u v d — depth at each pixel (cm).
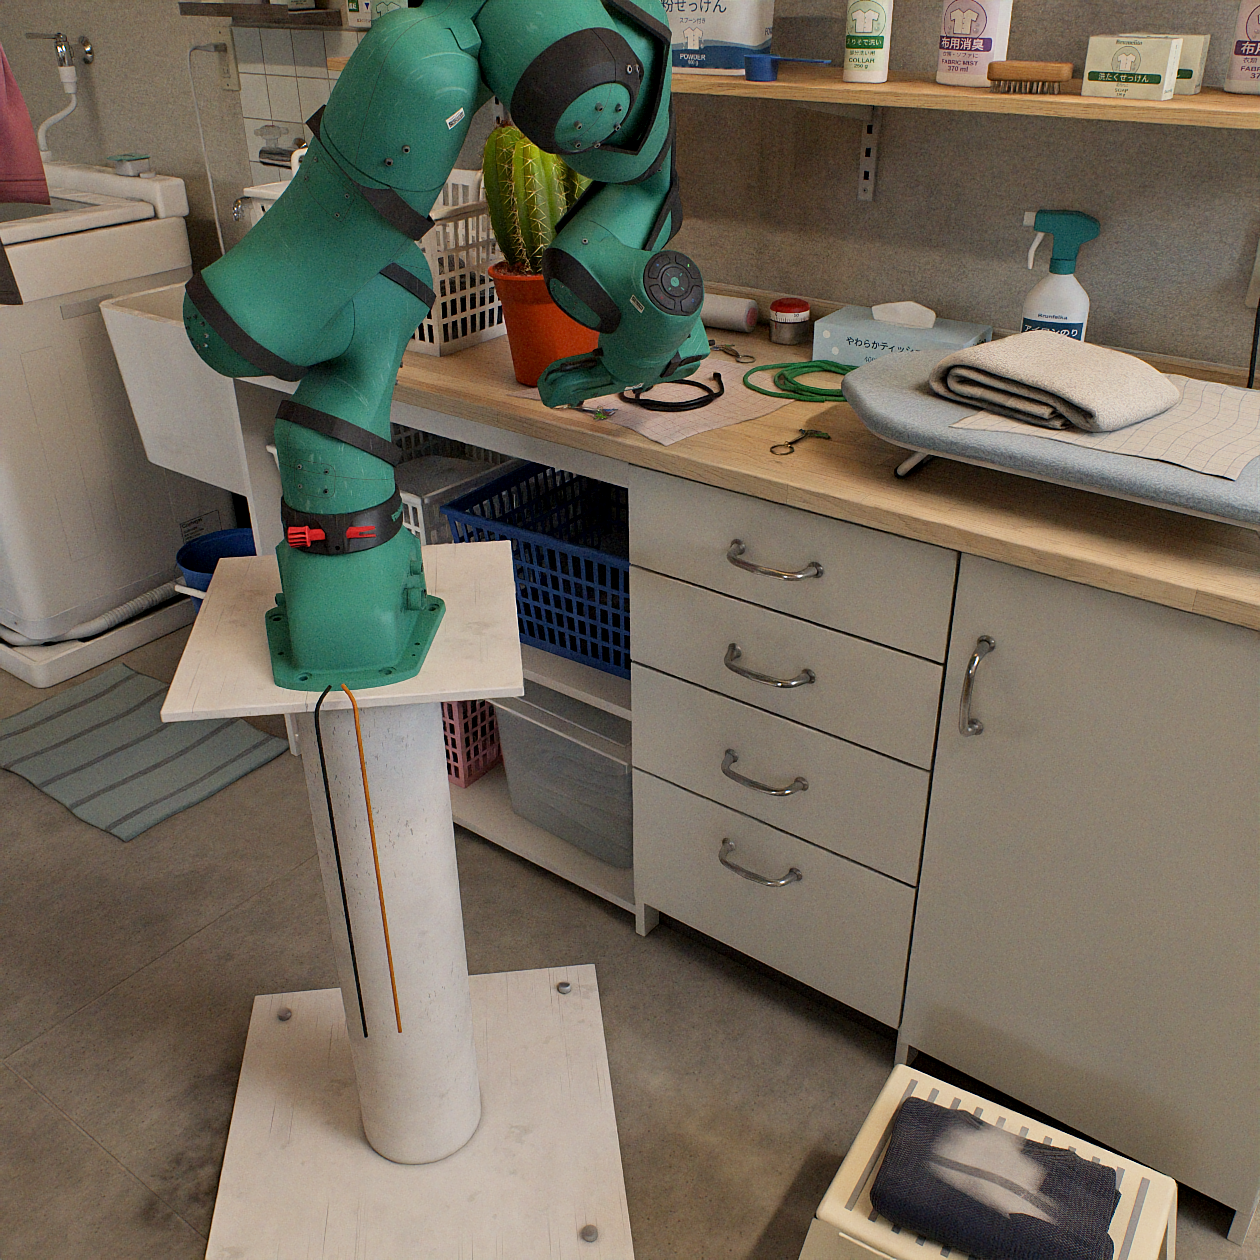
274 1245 153.8
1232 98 141.4
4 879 217.2
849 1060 179.5
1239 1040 139.8
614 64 94.6
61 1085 177.6
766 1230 156.1
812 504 145.5
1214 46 153.2
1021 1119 142.3
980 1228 125.9
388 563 123.9
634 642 174.4
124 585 284.9
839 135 187.1
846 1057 180.0
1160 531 132.9
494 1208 157.9
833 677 155.2
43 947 202.2
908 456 153.1
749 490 150.3
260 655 126.3
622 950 199.7
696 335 148.0
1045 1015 155.4
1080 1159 135.2
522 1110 171.1
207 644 128.4
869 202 188.4
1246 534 132.0
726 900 183.8
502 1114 170.5
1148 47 139.2
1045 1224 125.4
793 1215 157.9
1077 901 145.9
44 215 255.3
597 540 236.4
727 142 199.0
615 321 136.2
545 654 198.8
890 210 186.8
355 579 121.5
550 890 212.6
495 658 125.1
